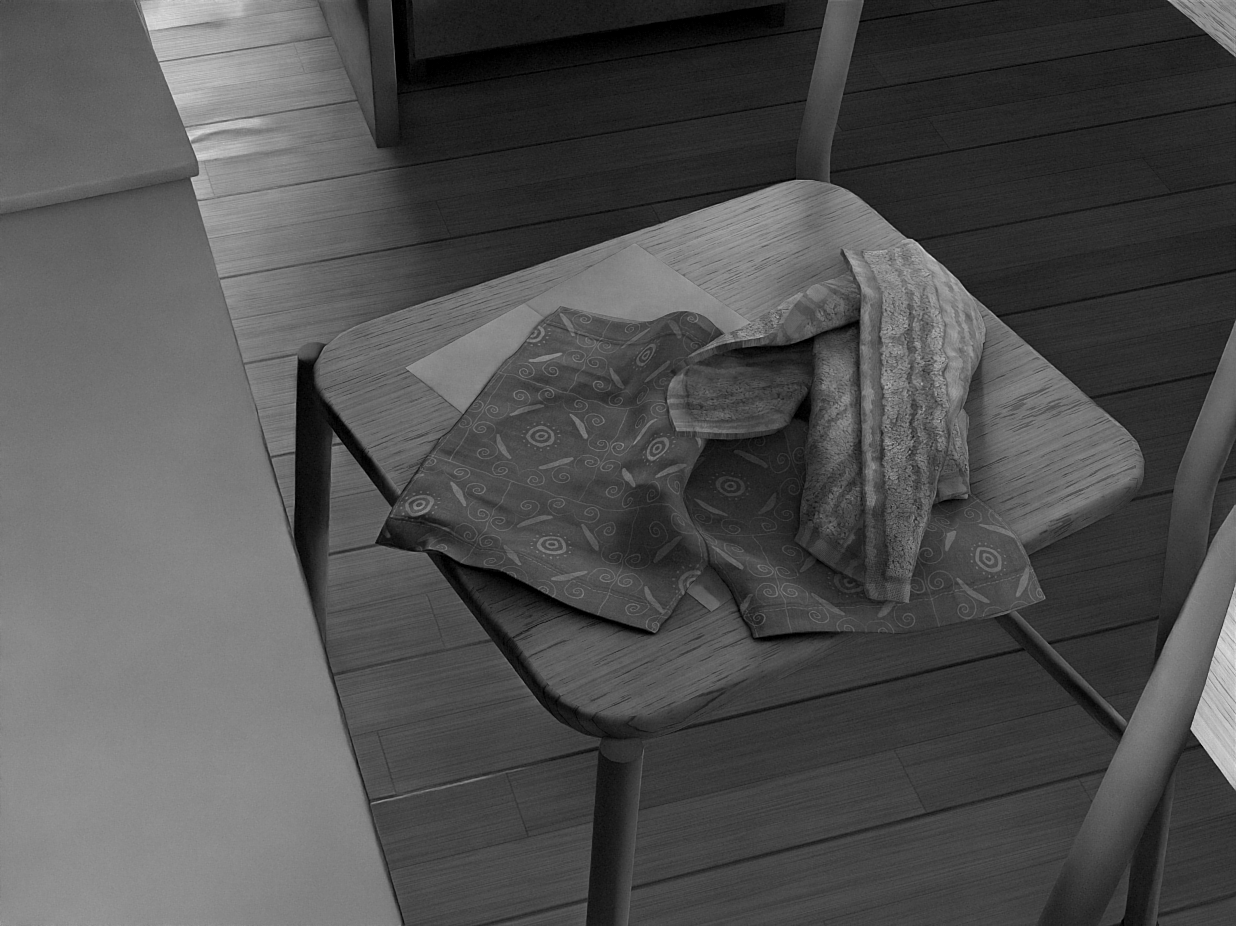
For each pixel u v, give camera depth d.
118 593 0.704
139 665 0.681
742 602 1.091
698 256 1.305
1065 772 1.598
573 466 1.163
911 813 1.567
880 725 1.627
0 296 0.815
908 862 1.535
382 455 1.171
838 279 1.233
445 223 2.076
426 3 2.167
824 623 1.079
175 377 0.783
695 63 2.290
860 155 2.172
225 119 2.198
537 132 2.191
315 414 1.266
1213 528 1.789
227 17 2.340
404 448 1.175
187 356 0.791
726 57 2.300
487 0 2.187
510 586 1.101
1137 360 1.946
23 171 0.861
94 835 0.633
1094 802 0.804
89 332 0.800
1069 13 2.378
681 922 1.494
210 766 0.652
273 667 0.682
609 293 1.277
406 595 1.717
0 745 0.657
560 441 1.177
